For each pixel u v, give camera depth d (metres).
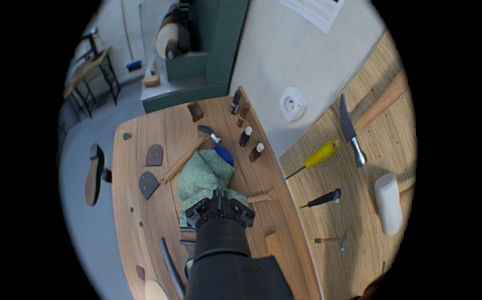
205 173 0.291
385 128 0.098
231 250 0.099
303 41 0.235
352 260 0.160
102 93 1.156
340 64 0.168
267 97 0.440
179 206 0.351
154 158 0.379
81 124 0.856
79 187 0.603
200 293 0.058
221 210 0.193
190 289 0.064
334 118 0.209
